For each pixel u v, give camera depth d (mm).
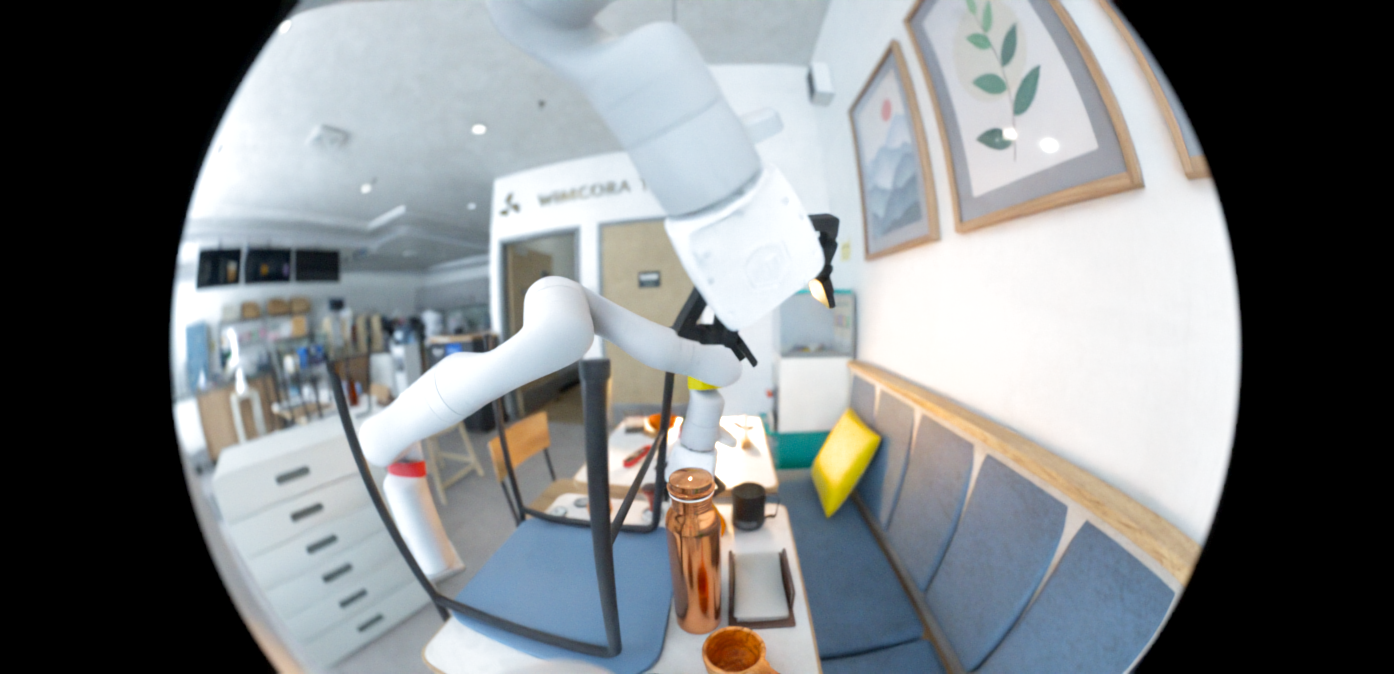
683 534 361
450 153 2226
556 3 92
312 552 420
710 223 199
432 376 358
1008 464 443
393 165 1999
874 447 1017
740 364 598
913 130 749
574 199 3065
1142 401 174
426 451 2406
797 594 462
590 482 243
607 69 122
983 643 320
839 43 1100
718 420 632
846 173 1424
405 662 495
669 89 133
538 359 371
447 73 1201
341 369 2859
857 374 1346
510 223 3172
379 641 513
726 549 605
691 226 201
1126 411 207
